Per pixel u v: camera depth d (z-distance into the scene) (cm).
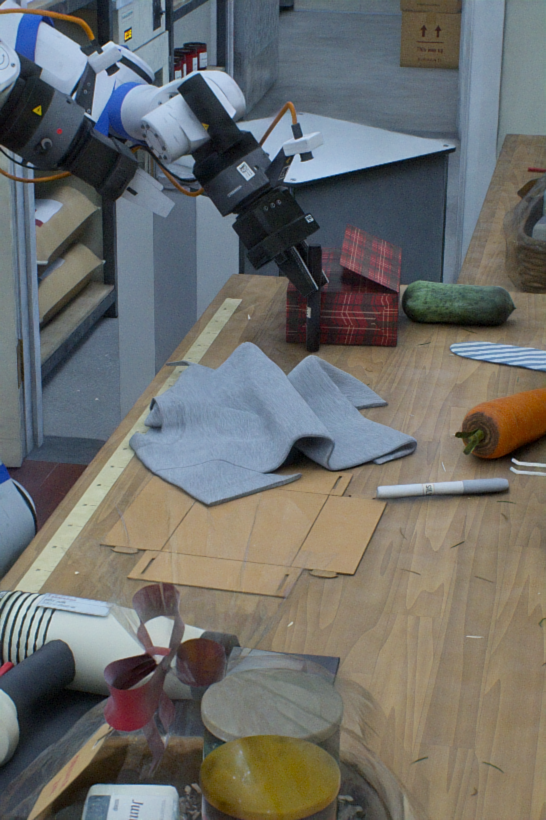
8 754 130.1
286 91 846.2
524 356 219.8
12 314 401.0
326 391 200.0
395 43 976.7
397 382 211.9
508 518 175.8
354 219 329.8
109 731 93.3
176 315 329.2
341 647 150.9
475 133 374.4
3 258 396.3
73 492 180.6
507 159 347.9
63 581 161.9
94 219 519.7
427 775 132.7
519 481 184.5
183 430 194.5
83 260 503.1
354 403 203.7
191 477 181.8
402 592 160.6
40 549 168.1
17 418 410.0
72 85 238.8
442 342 225.8
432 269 349.7
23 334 412.7
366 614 156.5
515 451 192.1
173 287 327.9
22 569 164.1
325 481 183.3
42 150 201.6
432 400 206.3
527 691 144.4
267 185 216.6
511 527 173.9
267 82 839.4
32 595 143.2
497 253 285.9
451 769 133.5
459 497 180.5
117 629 139.1
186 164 323.0
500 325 232.4
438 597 159.7
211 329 229.5
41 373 456.0
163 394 199.7
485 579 163.0
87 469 186.2
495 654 150.1
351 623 154.9
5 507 240.6
